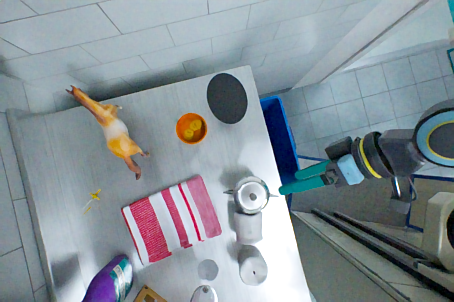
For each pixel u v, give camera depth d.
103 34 0.477
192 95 0.614
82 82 0.661
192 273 0.600
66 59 0.531
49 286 0.502
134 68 0.657
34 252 0.496
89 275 0.592
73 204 0.596
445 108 0.241
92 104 0.468
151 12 0.449
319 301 0.844
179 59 0.675
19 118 0.523
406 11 0.786
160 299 0.584
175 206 0.593
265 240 0.608
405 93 1.561
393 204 0.327
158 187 0.604
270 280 0.605
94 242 0.595
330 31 0.752
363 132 1.544
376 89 1.556
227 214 0.607
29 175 0.510
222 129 0.614
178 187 0.590
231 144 0.613
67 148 0.600
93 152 0.602
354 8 0.643
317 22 0.667
